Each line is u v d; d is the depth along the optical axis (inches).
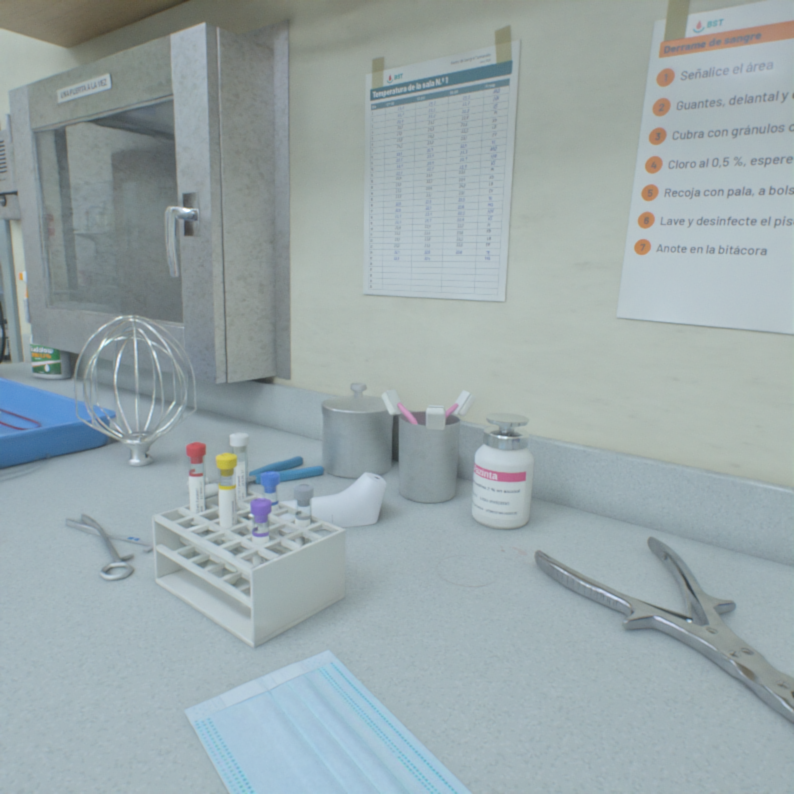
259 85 33.09
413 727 13.29
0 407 39.74
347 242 32.48
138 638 16.10
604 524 24.50
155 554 18.69
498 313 27.71
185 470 29.22
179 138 32.45
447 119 27.70
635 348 24.28
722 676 15.34
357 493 23.54
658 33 22.04
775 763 12.63
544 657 15.87
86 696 13.90
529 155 25.72
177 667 15.00
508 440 23.10
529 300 26.70
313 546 16.97
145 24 40.13
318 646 16.02
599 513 25.50
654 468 23.85
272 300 36.16
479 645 16.29
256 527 17.29
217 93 31.06
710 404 22.93
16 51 51.22
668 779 12.13
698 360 22.95
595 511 25.59
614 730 13.40
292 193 34.38
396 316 31.25
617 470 24.76
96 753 12.31
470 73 26.69
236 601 17.74
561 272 25.64
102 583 18.78
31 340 49.69
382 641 16.32
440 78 27.61
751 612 18.35
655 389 24.05
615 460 24.74
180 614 17.26
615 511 25.07
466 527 23.77
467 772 12.14
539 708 14.00
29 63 50.19
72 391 45.78
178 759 12.23
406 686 14.59
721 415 22.76
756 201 21.01
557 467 26.34
